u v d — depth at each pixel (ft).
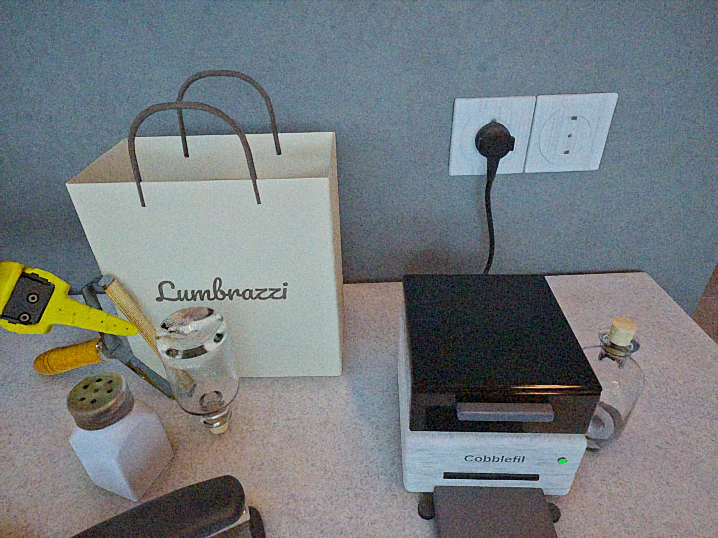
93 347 1.394
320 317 1.381
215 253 1.259
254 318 1.385
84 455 1.130
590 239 1.912
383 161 1.702
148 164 1.496
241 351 1.459
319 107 1.589
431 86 1.562
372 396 1.444
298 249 1.251
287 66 1.515
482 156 1.675
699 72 1.561
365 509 1.149
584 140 1.653
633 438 1.294
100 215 1.198
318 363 1.486
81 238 1.843
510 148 1.581
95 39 1.456
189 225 1.212
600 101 1.580
